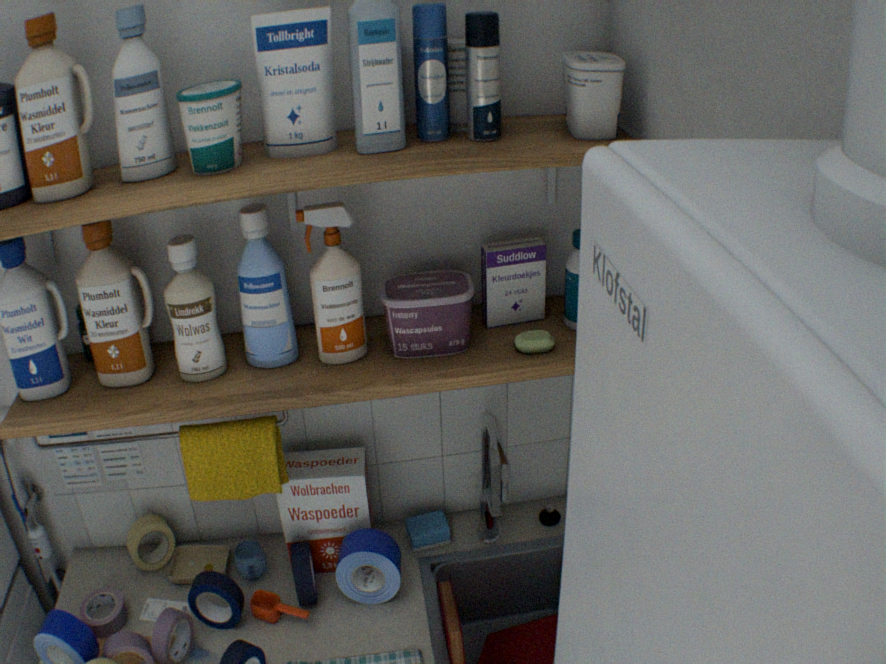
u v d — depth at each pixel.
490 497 1.541
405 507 1.660
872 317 0.297
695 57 0.963
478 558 1.559
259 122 1.258
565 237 1.451
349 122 1.287
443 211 1.388
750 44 0.808
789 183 0.459
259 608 1.395
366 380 1.255
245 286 1.234
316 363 1.307
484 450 1.546
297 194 1.327
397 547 1.459
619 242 0.481
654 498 0.453
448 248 1.421
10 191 1.071
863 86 0.342
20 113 1.008
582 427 0.609
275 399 1.215
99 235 1.144
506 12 1.245
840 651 0.246
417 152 1.134
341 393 1.229
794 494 0.284
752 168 0.486
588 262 0.553
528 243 1.352
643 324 0.450
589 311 0.563
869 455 0.231
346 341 1.285
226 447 1.272
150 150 1.099
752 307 0.321
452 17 1.235
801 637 0.277
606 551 0.564
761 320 0.312
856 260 0.351
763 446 0.310
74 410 1.196
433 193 1.370
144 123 1.078
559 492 1.715
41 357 1.192
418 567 1.545
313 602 1.422
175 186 1.071
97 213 1.027
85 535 1.560
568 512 0.676
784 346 0.293
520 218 1.419
